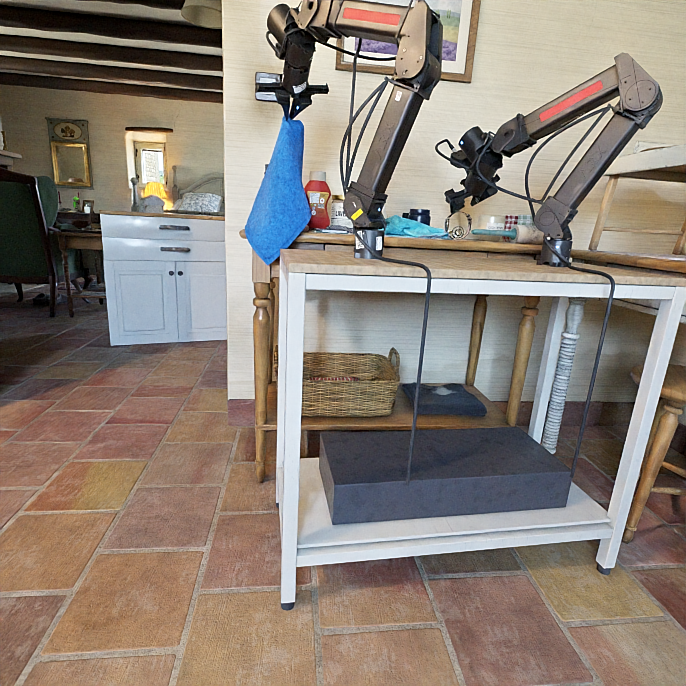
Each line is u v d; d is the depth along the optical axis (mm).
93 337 2743
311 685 760
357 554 896
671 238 1696
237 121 1417
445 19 1402
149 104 7318
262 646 824
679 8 1476
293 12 872
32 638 814
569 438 1745
